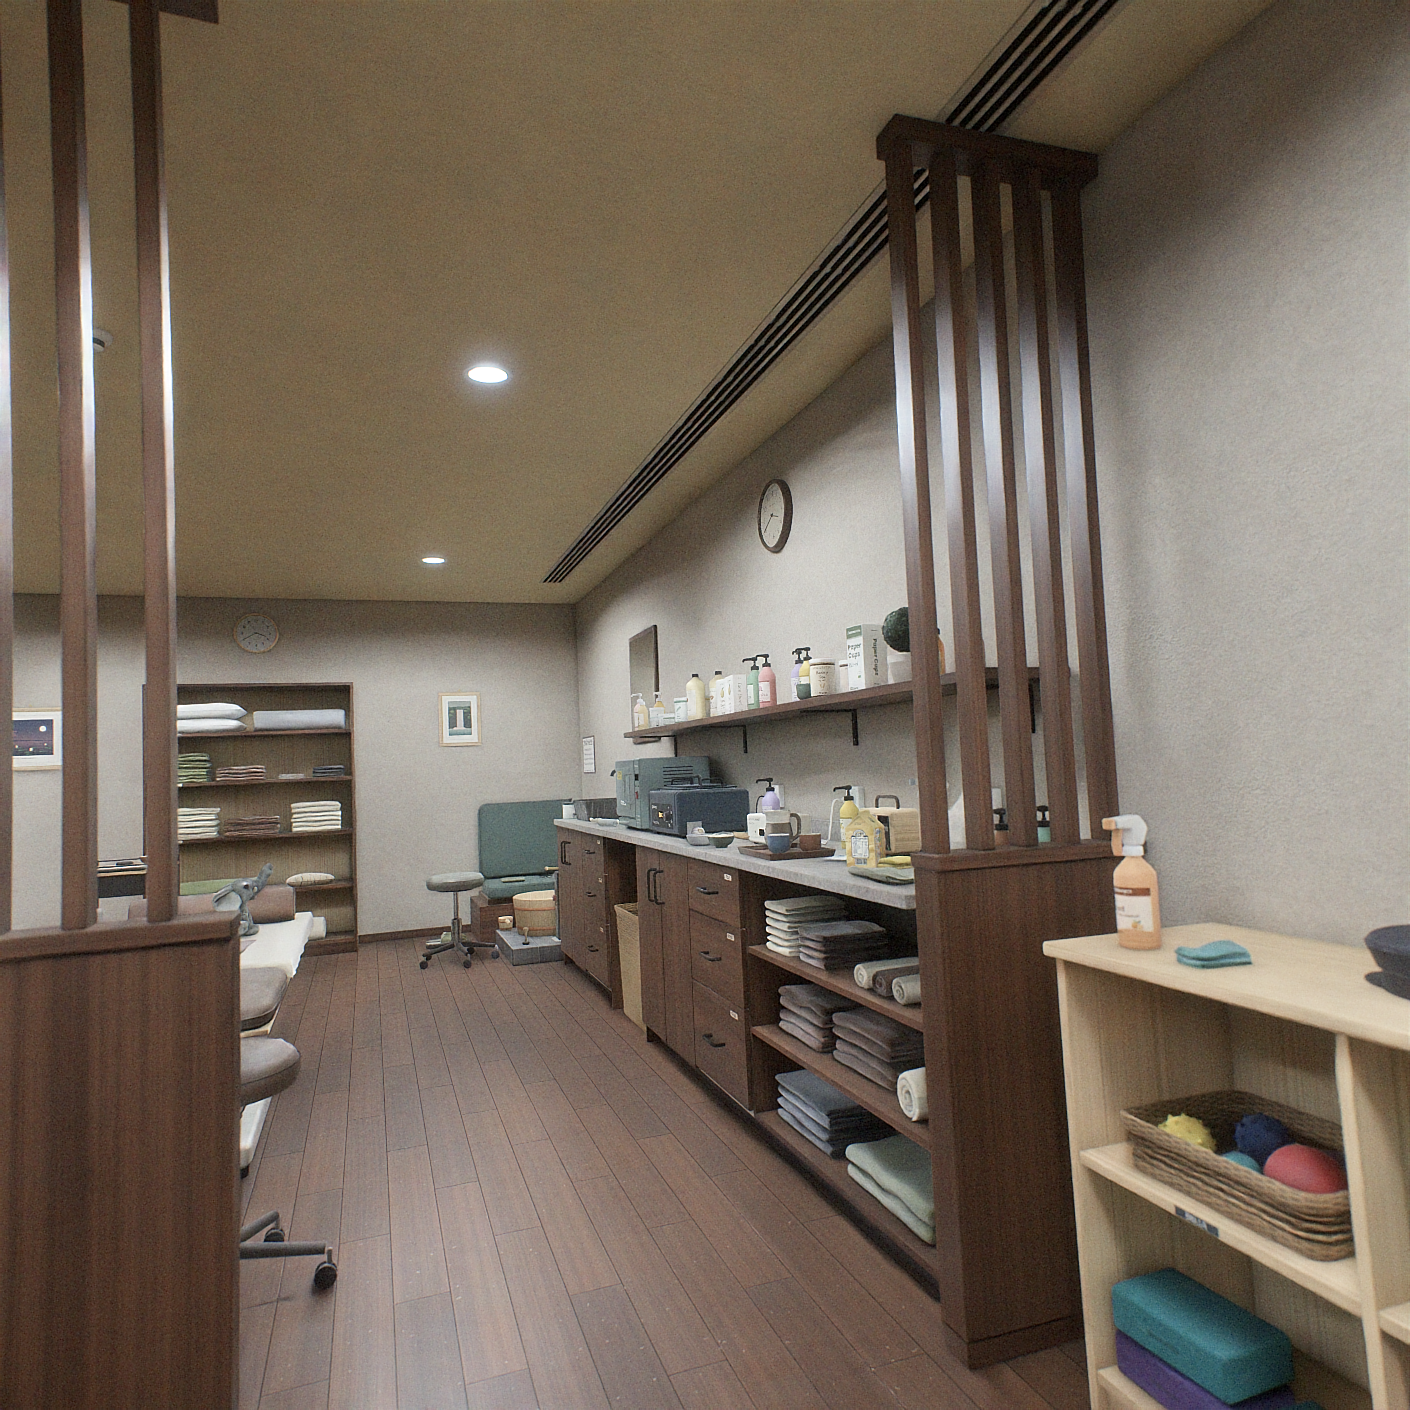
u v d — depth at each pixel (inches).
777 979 115.63
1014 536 78.64
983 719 76.37
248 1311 84.02
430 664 278.36
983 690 76.57
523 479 167.53
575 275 99.74
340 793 267.35
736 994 116.66
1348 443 63.33
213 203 85.61
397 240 92.17
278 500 174.38
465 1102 133.25
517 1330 78.85
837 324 113.44
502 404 133.34
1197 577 74.56
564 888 219.06
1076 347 82.33
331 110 74.42
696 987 131.03
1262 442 69.16
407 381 124.48
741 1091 115.77
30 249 92.10
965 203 90.17
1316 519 65.43
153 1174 54.90
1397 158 60.44
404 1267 89.75
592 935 192.19
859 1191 92.11
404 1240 94.88
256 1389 73.40
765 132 78.80
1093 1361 66.24
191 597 259.04
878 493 119.84
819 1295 81.83
